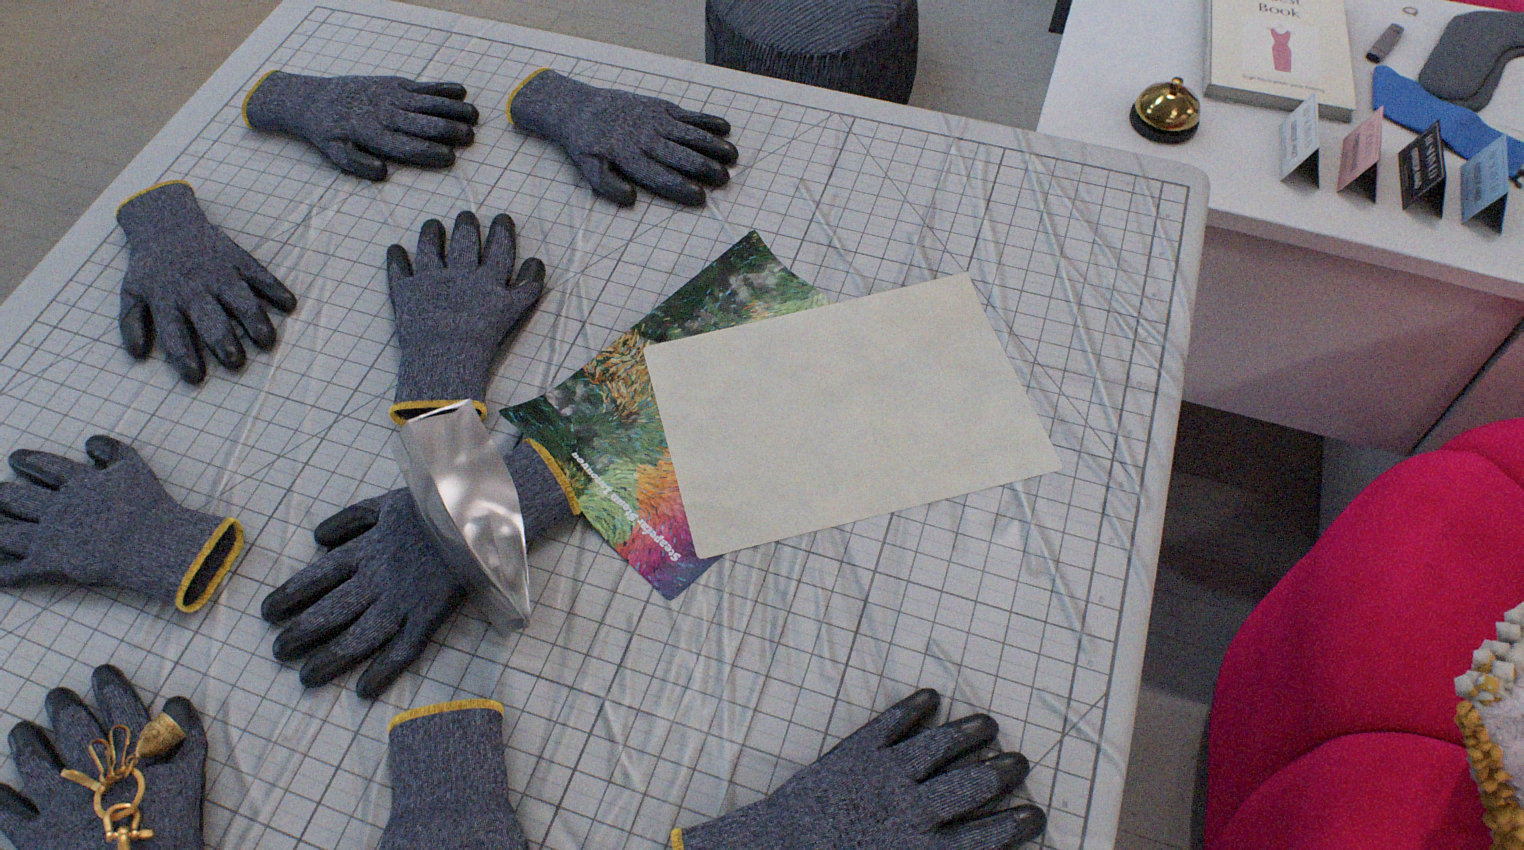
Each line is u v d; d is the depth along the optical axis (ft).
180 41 8.841
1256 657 4.370
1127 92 4.486
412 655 2.435
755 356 2.944
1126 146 4.299
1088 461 2.736
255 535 2.658
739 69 7.355
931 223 3.224
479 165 3.402
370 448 2.799
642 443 2.790
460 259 3.074
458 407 2.318
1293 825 3.464
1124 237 3.176
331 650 2.417
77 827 2.147
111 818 2.113
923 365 2.916
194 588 2.573
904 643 2.466
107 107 8.383
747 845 2.121
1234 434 6.430
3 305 3.112
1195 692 5.534
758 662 2.446
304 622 2.453
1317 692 3.638
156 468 2.775
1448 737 3.297
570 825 2.251
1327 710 3.562
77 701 2.365
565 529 2.652
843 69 7.142
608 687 2.420
